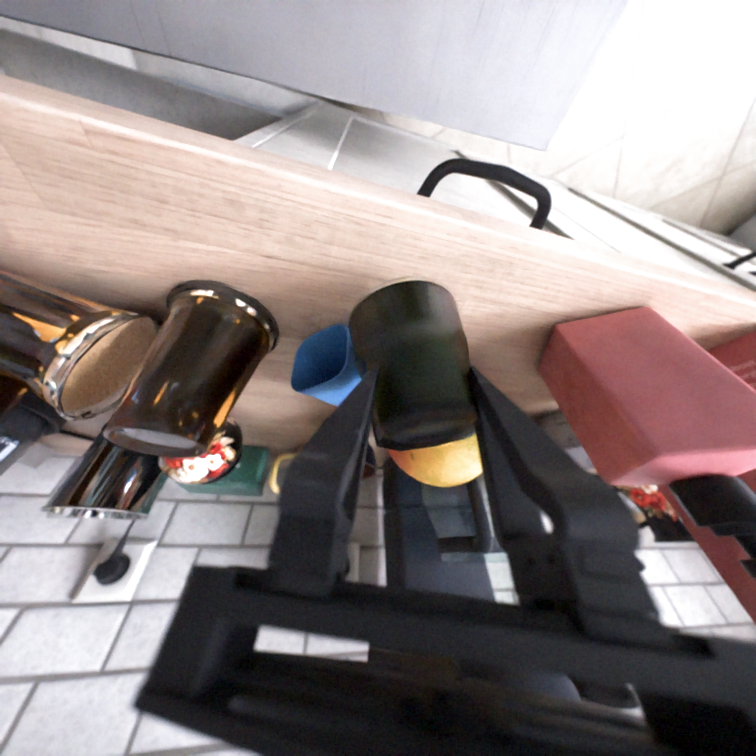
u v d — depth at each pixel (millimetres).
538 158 834
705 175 873
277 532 72
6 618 369
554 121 265
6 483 463
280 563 68
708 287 206
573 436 315
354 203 151
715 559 213
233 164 136
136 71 384
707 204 945
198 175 140
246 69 236
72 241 168
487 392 110
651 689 52
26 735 317
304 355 243
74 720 331
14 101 117
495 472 106
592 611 59
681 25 627
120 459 295
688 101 731
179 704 51
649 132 784
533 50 228
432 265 183
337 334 236
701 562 688
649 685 52
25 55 371
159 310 215
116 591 401
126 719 340
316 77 240
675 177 877
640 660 55
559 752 52
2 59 374
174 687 55
